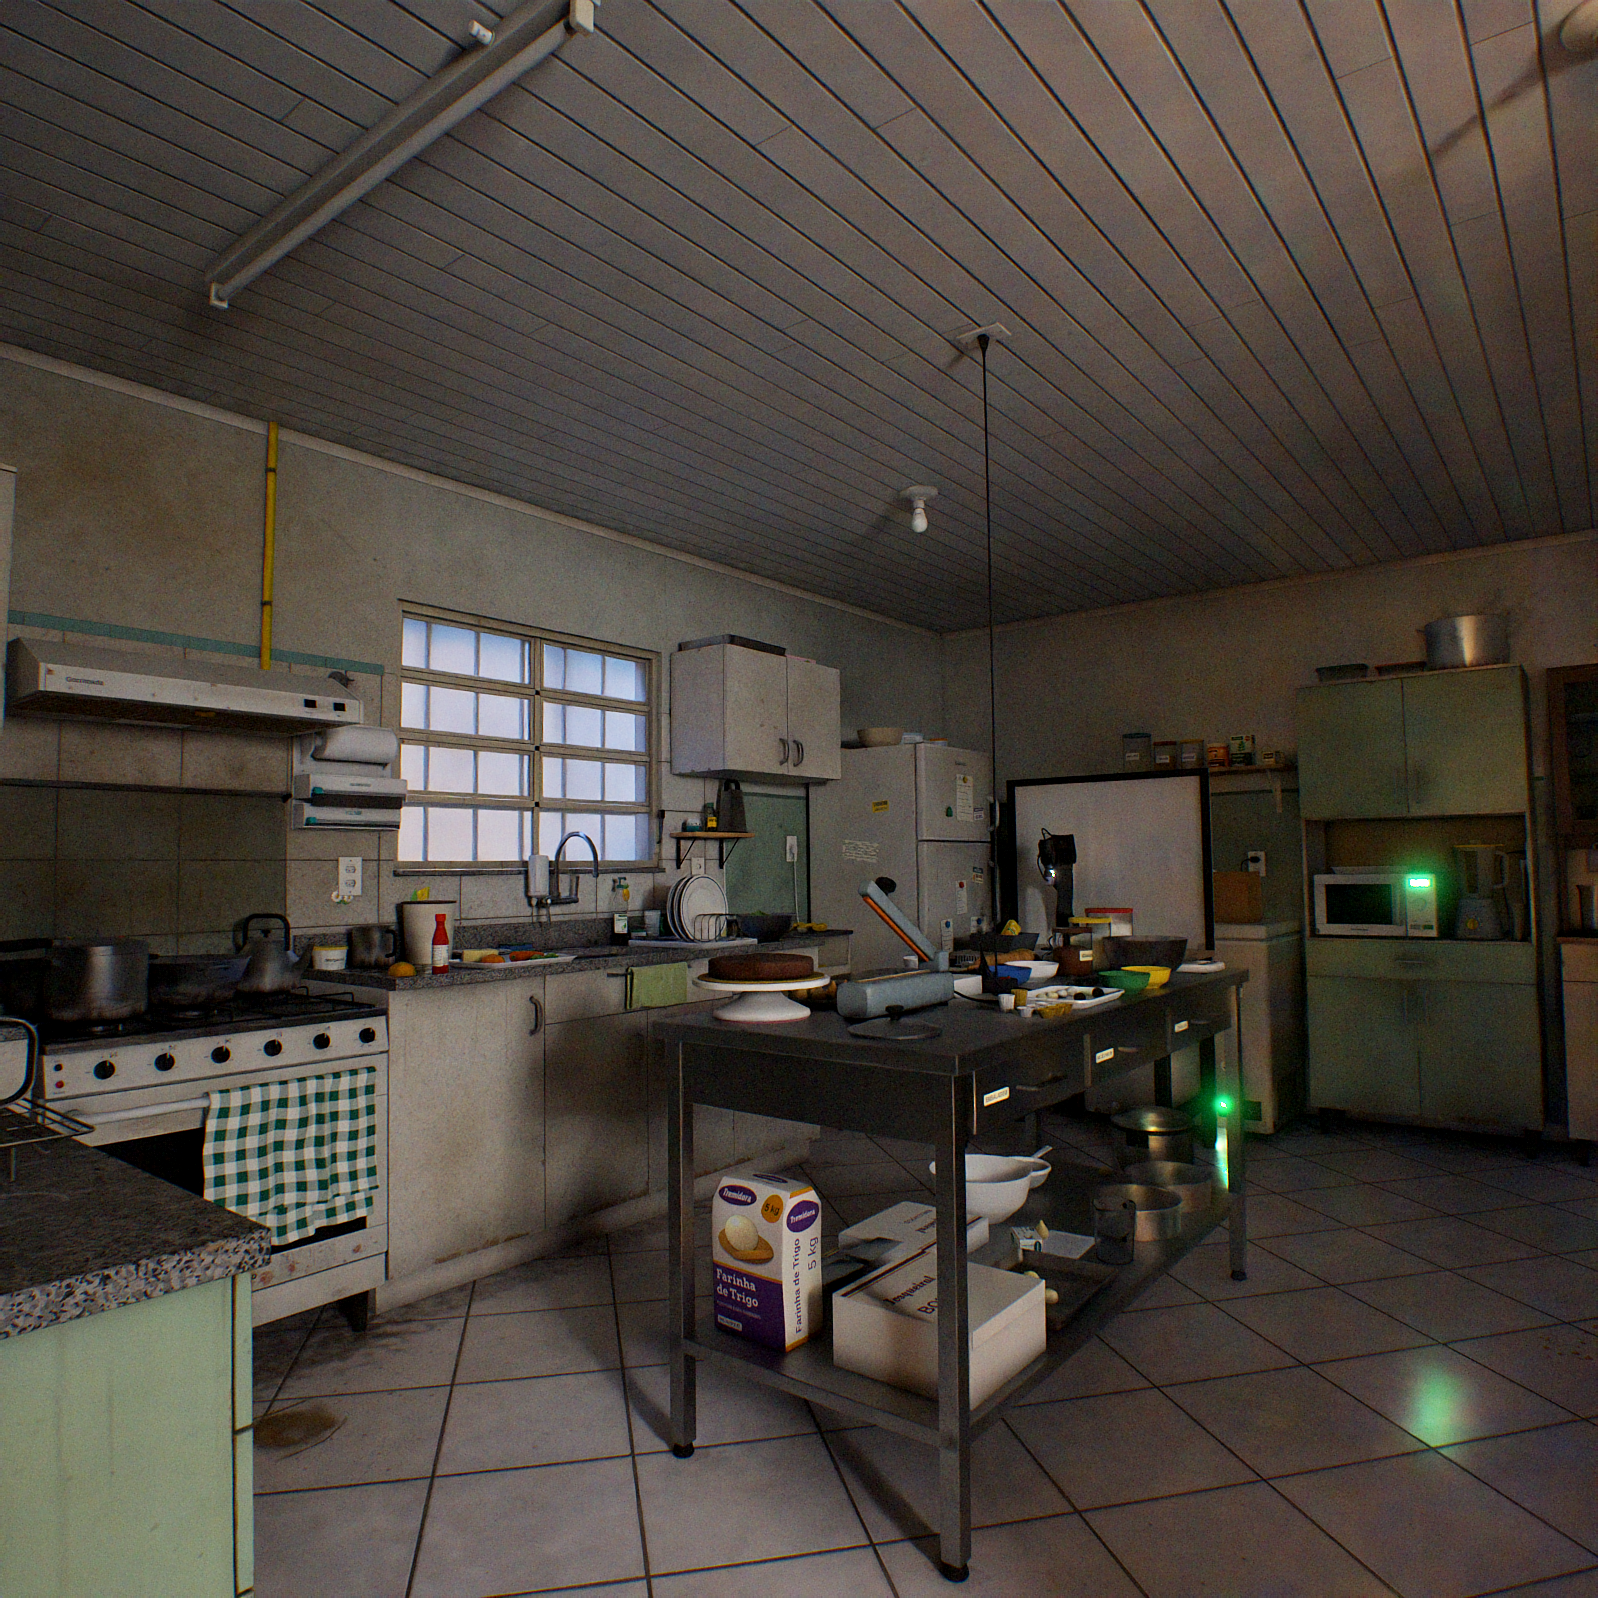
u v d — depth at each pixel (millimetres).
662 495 3826
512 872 3726
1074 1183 3063
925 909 4617
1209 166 2016
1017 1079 1913
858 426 3242
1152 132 1920
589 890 4021
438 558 3575
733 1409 2263
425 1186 2828
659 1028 2126
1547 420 3192
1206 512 4064
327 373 2829
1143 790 4591
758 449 3414
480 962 3098
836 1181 3934
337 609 3282
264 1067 2451
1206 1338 2562
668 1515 1881
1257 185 2073
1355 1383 2310
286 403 3006
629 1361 2492
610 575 4184
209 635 2974
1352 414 3162
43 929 2576
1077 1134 4564
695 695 4313
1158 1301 2791
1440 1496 1874
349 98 1803
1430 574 4630
